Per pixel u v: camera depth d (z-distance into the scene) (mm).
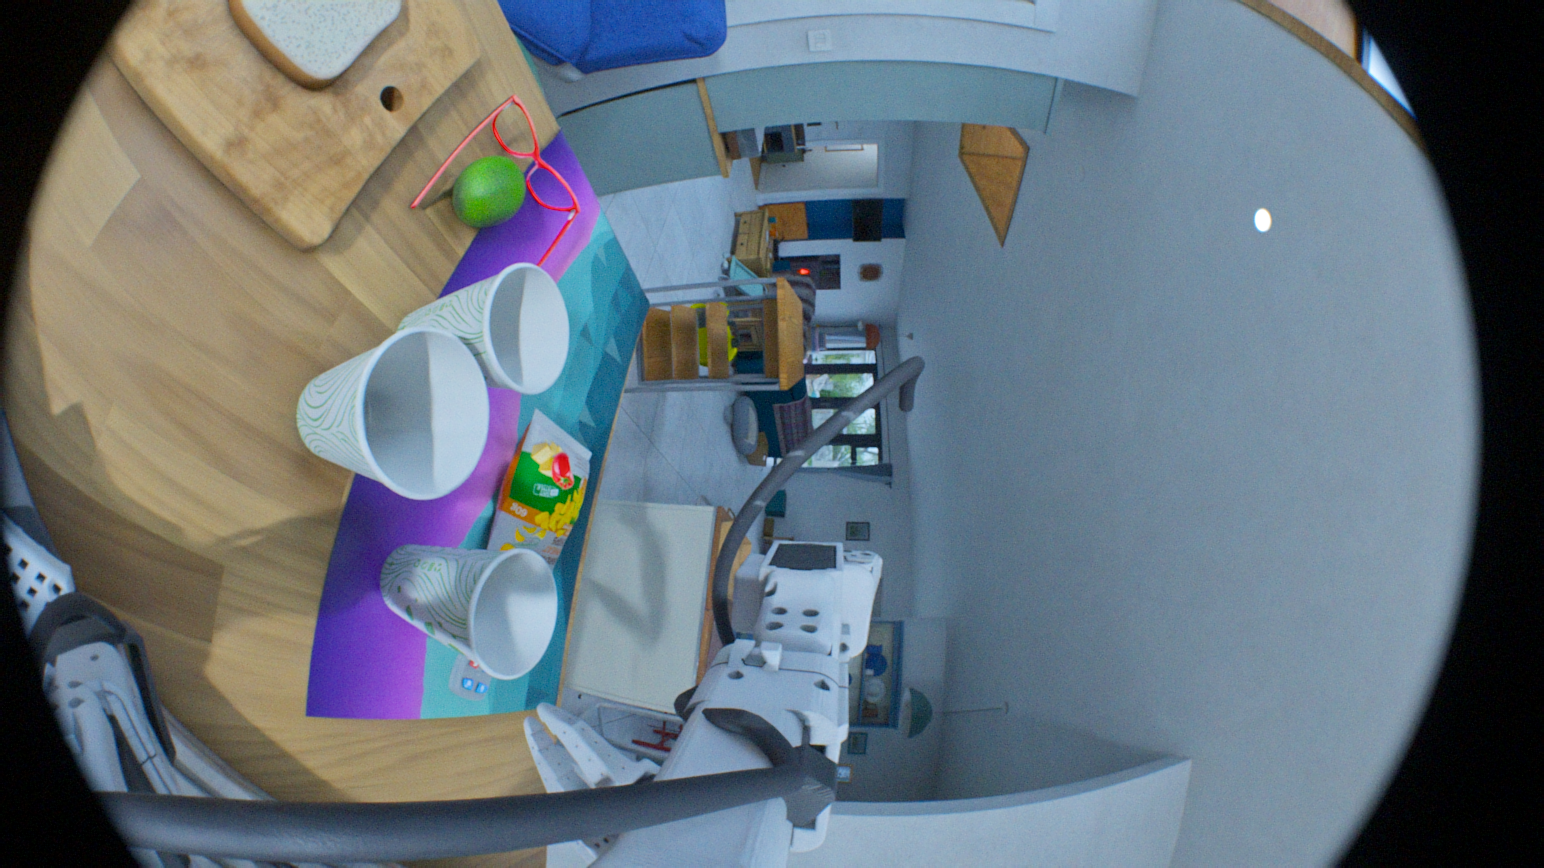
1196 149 731
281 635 138
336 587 184
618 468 2402
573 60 923
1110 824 648
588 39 889
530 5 637
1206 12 354
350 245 191
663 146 1643
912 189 5898
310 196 143
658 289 1941
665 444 3092
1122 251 1358
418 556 223
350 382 140
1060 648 1827
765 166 7130
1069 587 1859
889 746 3800
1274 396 613
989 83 1160
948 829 820
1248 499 716
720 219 4486
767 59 1244
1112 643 1362
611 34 945
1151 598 1159
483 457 329
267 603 134
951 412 4636
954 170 3682
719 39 1003
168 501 83
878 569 230
